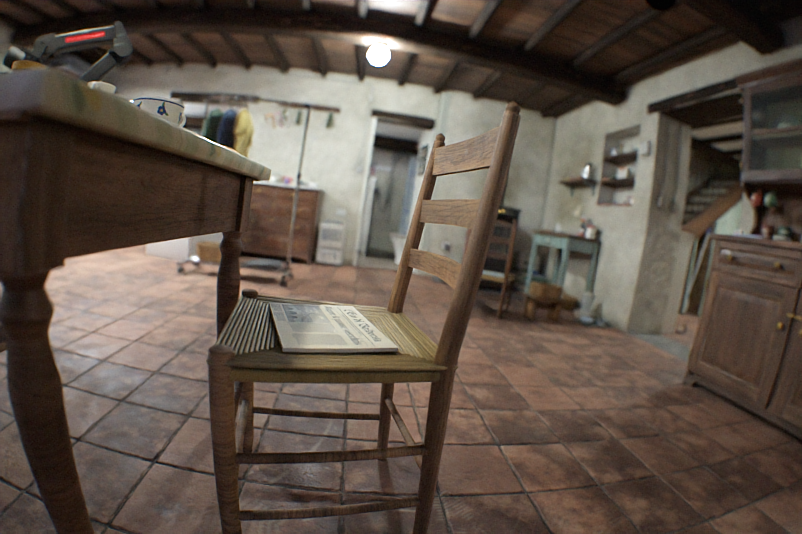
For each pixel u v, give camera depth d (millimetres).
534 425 1326
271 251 4247
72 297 1754
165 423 949
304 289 3073
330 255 4567
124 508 596
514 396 1574
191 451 864
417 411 1345
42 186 255
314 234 4367
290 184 4360
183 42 3515
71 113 240
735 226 4627
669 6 1445
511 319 3073
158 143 412
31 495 500
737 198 4558
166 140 428
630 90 3251
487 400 1509
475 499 886
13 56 585
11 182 225
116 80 4025
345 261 4867
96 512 550
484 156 681
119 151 394
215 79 4267
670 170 2954
